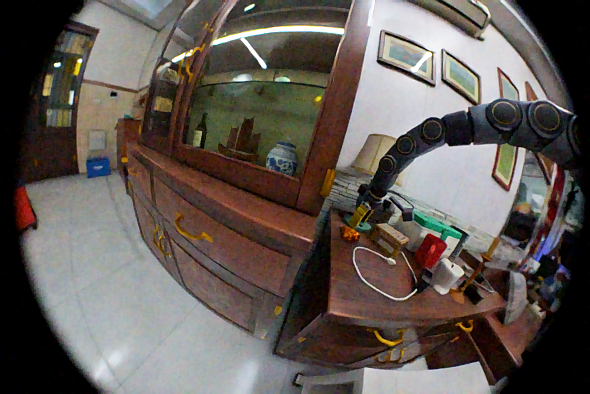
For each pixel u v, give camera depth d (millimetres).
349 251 301
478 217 392
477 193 380
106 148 811
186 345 227
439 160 437
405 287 190
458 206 436
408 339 159
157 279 431
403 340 163
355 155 544
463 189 413
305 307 298
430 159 451
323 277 284
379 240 383
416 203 508
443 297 146
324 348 239
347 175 568
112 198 648
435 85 342
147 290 337
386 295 169
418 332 147
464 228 435
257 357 307
